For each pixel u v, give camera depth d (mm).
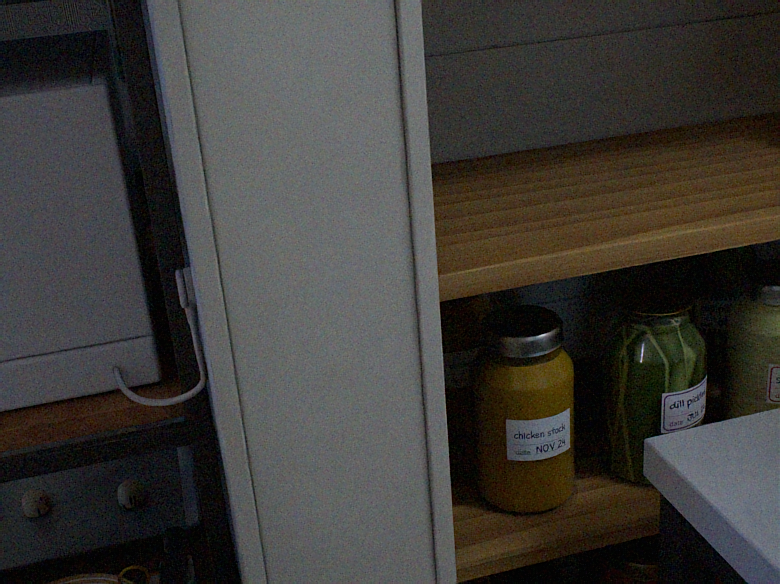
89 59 953
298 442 626
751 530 655
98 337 884
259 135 550
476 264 737
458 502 902
